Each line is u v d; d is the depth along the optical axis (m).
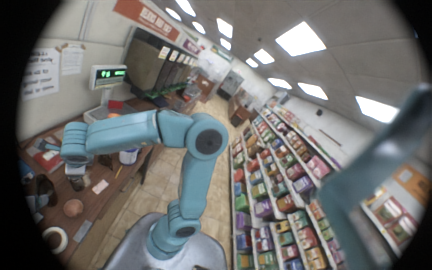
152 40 0.820
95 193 0.349
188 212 0.282
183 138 0.218
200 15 3.325
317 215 0.811
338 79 1.776
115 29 0.452
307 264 0.581
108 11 0.332
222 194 1.944
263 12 1.587
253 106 8.589
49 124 0.309
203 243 0.418
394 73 0.658
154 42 0.864
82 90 0.461
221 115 5.332
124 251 0.233
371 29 0.565
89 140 0.143
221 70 7.397
